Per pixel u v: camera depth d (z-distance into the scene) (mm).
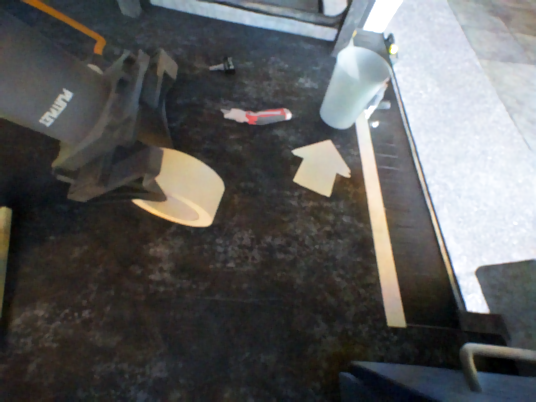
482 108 1638
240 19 716
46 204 397
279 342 353
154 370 319
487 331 529
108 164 179
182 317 350
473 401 200
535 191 1339
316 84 645
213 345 340
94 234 386
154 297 357
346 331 374
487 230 1177
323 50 724
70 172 184
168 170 254
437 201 1218
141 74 163
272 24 722
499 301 557
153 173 156
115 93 159
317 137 555
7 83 128
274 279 394
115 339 328
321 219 458
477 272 606
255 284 386
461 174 1325
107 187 174
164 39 638
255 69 637
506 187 1328
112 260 372
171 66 191
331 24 686
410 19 2093
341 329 374
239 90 590
